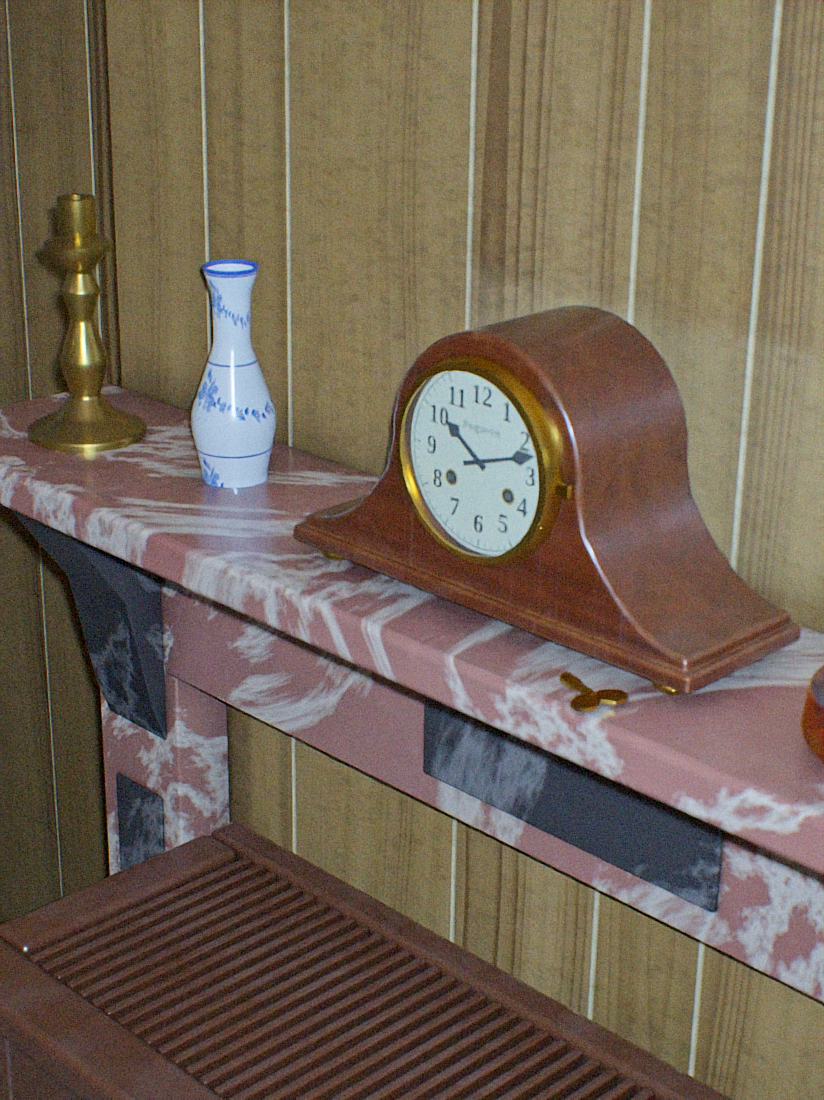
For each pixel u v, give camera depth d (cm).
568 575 116.4
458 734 141.9
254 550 135.0
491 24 130.8
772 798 102.3
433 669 119.3
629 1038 146.5
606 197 127.4
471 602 122.6
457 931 158.4
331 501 144.8
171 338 166.3
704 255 122.7
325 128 145.5
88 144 210.3
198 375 164.9
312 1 143.0
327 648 126.5
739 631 115.2
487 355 116.7
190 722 171.1
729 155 119.4
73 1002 139.5
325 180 146.9
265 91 149.4
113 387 172.5
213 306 144.1
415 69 137.1
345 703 151.8
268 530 138.8
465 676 117.3
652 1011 143.9
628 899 134.1
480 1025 139.2
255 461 147.0
